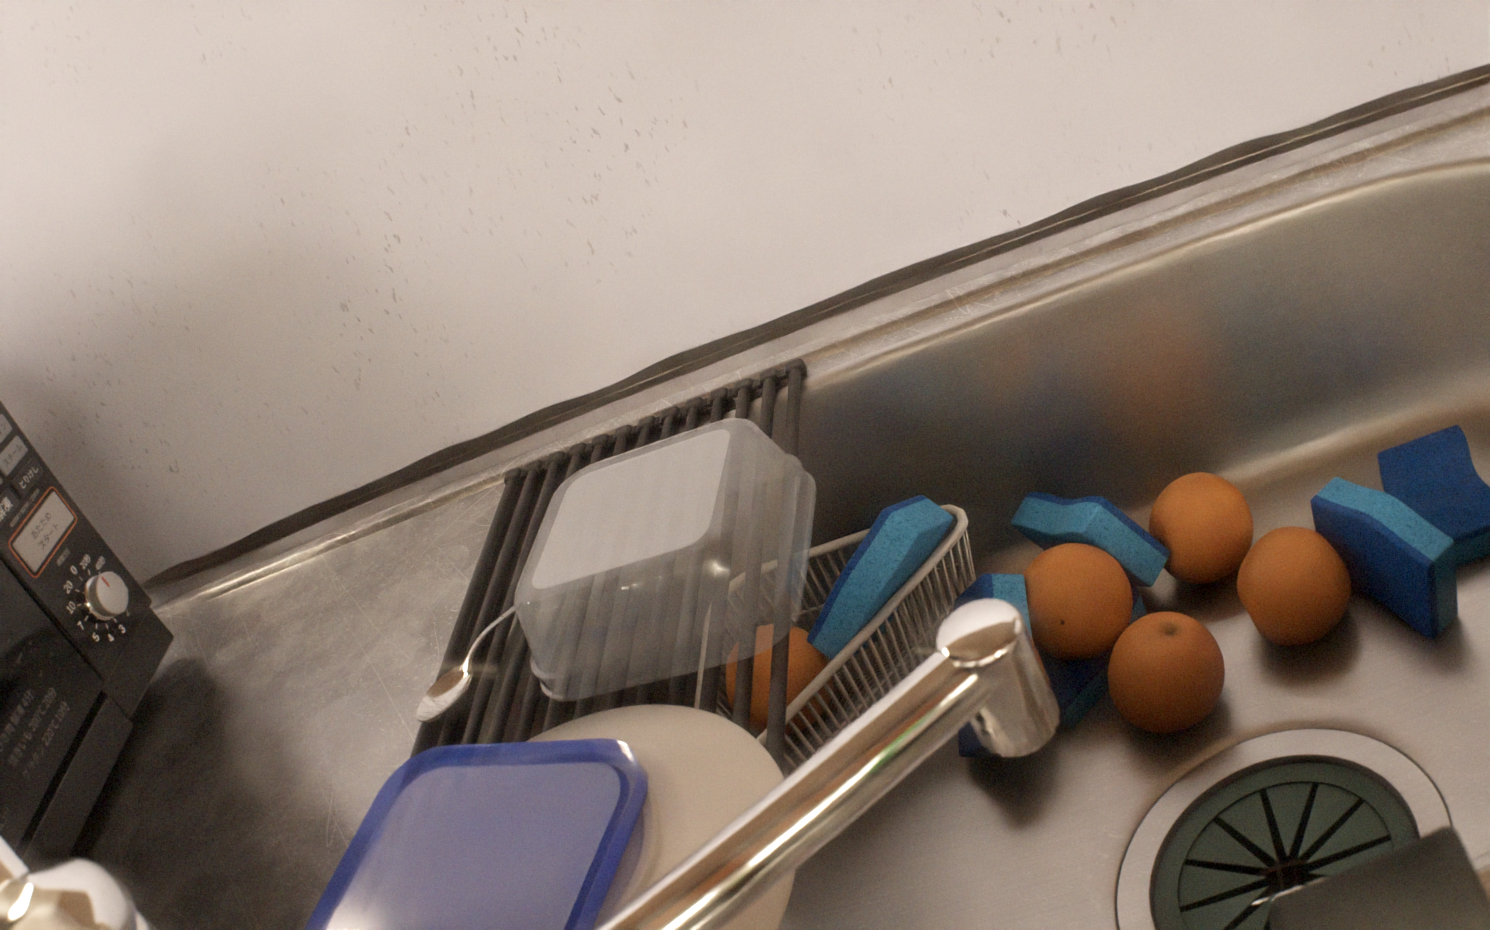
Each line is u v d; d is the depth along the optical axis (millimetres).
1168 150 841
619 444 820
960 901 636
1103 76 813
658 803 487
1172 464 801
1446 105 813
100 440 1043
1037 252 916
